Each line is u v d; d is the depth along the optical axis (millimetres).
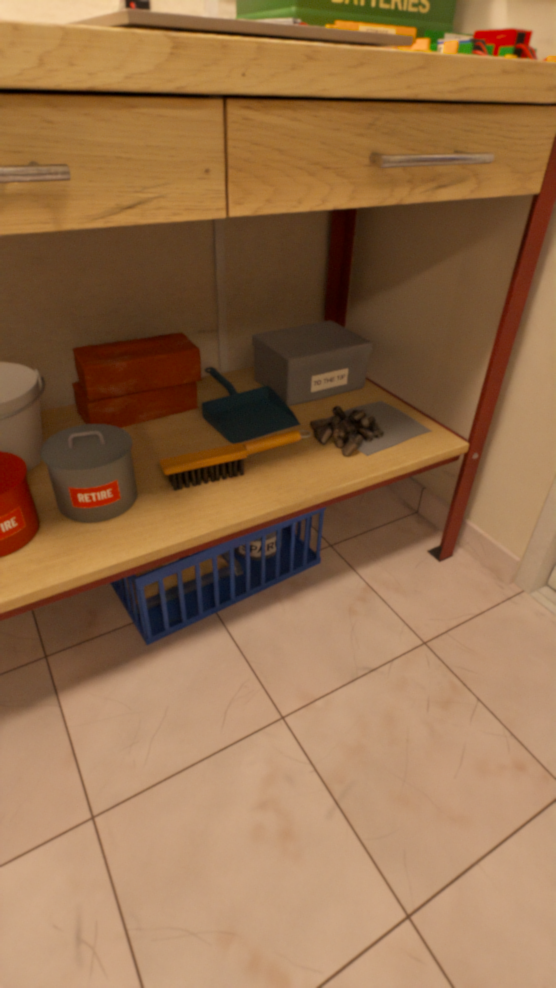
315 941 662
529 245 823
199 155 527
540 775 831
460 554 1224
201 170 535
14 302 989
